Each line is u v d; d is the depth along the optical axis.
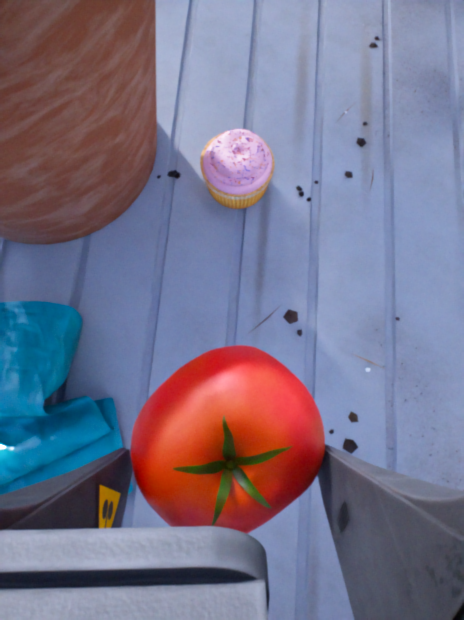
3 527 0.071
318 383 0.355
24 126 0.211
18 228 0.326
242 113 0.416
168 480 0.124
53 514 0.087
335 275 0.378
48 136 0.229
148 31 0.252
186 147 0.406
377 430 0.347
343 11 0.449
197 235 0.384
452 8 0.455
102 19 0.195
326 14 0.447
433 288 0.377
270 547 0.325
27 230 0.332
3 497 0.088
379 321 0.369
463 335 0.367
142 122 0.307
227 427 0.120
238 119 0.414
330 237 0.387
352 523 0.116
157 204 0.391
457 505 0.068
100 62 0.215
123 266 0.376
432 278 0.379
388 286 0.380
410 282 0.378
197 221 0.388
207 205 0.392
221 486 0.123
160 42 0.434
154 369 0.355
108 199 0.341
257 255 0.381
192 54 0.431
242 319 0.367
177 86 0.422
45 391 0.294
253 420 0.124
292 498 0.131
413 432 0.347
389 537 0.092
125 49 0.229
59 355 0.314
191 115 0.414
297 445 0.126
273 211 0.392
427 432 0.347
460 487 0.338
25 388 0.295
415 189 0.400
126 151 0.307
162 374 0.354
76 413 0.326
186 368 0.141
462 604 0.066
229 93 0.421
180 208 0.390
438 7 0.453
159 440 0.127
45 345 0.313
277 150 0.407
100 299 0.368
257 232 0.386
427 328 0.368
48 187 0.274
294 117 0.416
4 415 0.301
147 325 0.366
